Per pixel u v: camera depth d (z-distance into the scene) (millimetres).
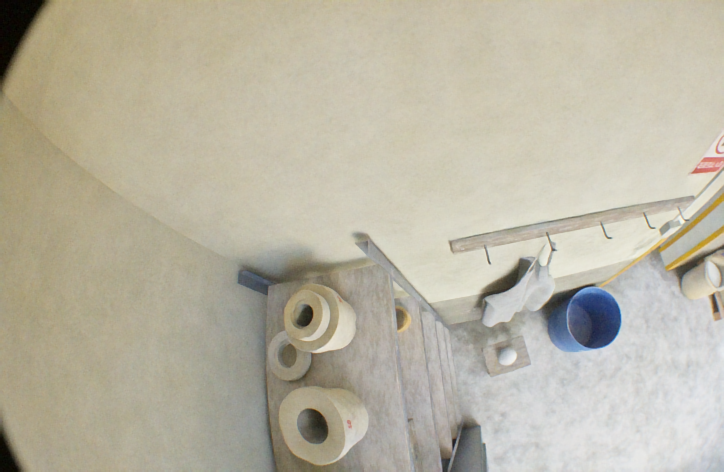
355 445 547
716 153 376
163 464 237
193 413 384
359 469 518
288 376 614
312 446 439
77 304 172
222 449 415
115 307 265
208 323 525
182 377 394
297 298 569
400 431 545
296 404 478
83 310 184
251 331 681
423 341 997
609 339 1485
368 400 590
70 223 165
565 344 1698
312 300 558
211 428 415
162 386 330
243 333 645
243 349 627
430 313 1410
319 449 432
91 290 211
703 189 548
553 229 686
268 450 566
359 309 689
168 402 329
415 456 763
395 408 570
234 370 567
